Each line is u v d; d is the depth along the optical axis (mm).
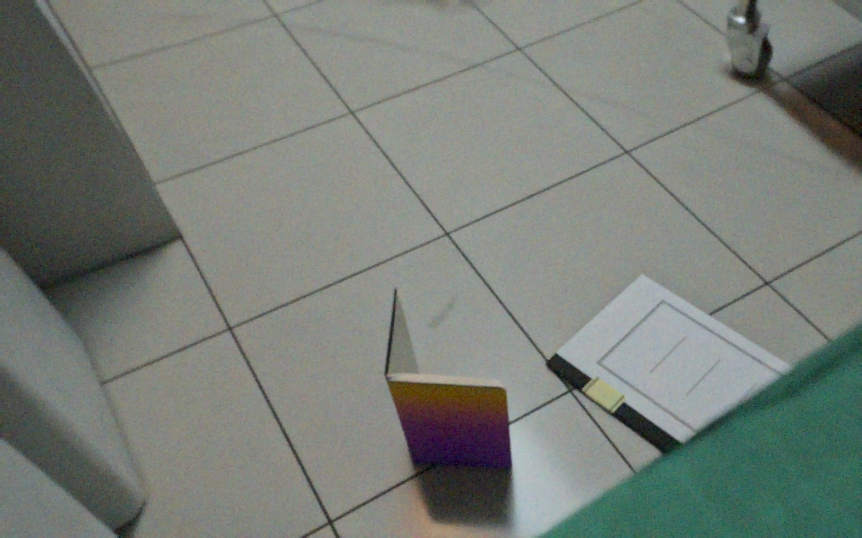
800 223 1089
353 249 1072
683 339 966
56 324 888
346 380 946
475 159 1177
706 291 1021
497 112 1241
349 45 1346
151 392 939
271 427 909
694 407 907
